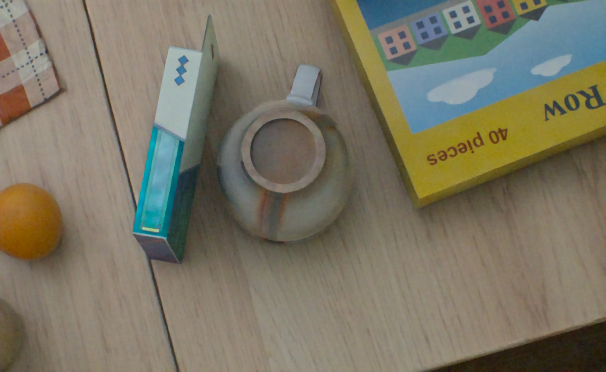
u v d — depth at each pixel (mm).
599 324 1704
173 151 881
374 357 949
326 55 992
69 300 961
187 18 999
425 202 946
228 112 984
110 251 968
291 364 949
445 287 958
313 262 962
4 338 910
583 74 940
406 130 934
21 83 990
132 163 978
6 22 1000
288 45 994
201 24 998
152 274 967
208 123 983
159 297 970
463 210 968
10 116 985
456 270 960
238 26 997
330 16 998
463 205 969
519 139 932
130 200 975
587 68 941
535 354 1698
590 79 940
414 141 933
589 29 947
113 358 953
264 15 998
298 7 999
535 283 957
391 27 949
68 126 986
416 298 956
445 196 954
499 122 934
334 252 964
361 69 956
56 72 991
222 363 949
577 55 943
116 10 1001
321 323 954
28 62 993
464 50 945
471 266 960
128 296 961
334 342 951
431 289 957
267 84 988
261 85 988
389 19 950
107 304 960
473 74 941
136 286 963
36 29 997
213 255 964
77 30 1000
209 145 980
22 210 921
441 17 950
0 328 898
